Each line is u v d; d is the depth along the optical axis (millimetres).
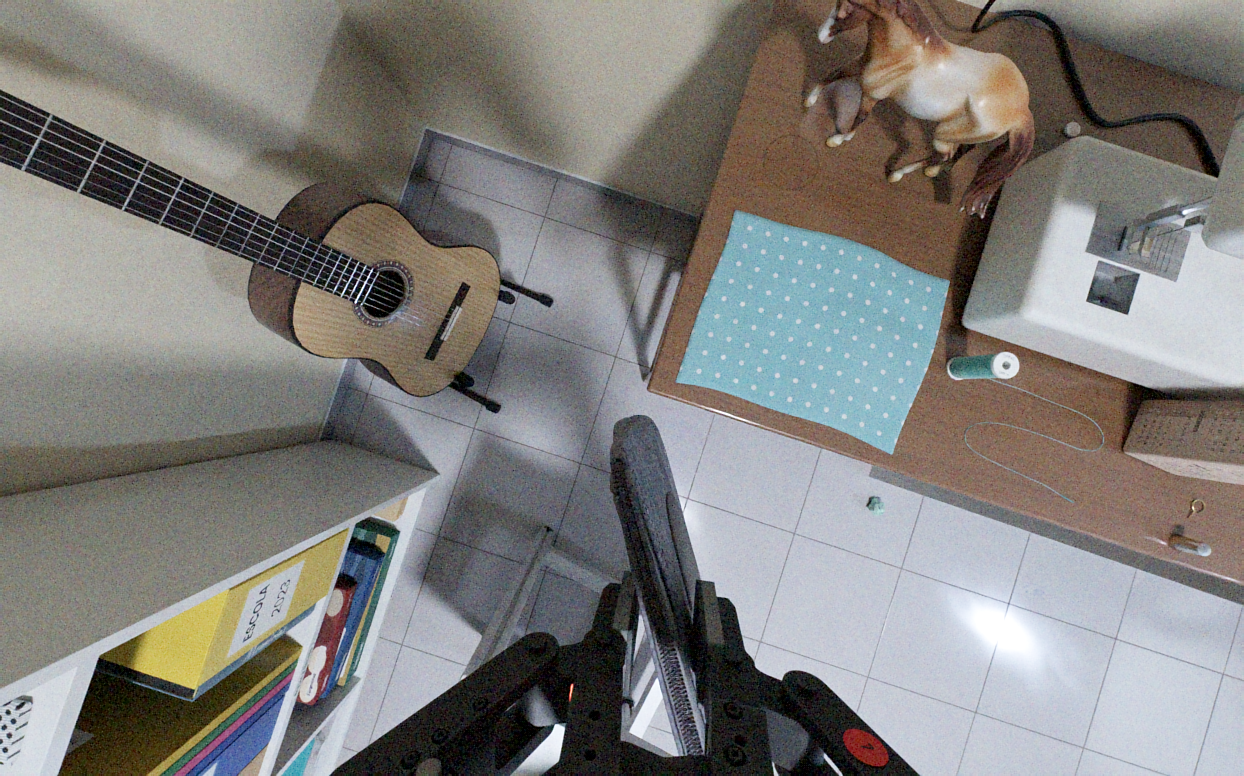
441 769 90
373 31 836
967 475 439
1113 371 415
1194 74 463
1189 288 361
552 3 639
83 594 443
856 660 1177
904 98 352
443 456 1184
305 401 1047
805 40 448
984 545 1185
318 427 1126
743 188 444
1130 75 449
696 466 1186
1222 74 454
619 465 139
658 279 1196
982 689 1178
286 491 802
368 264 695
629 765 89
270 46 701
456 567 1177
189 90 612
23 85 463
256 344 858
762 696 113
